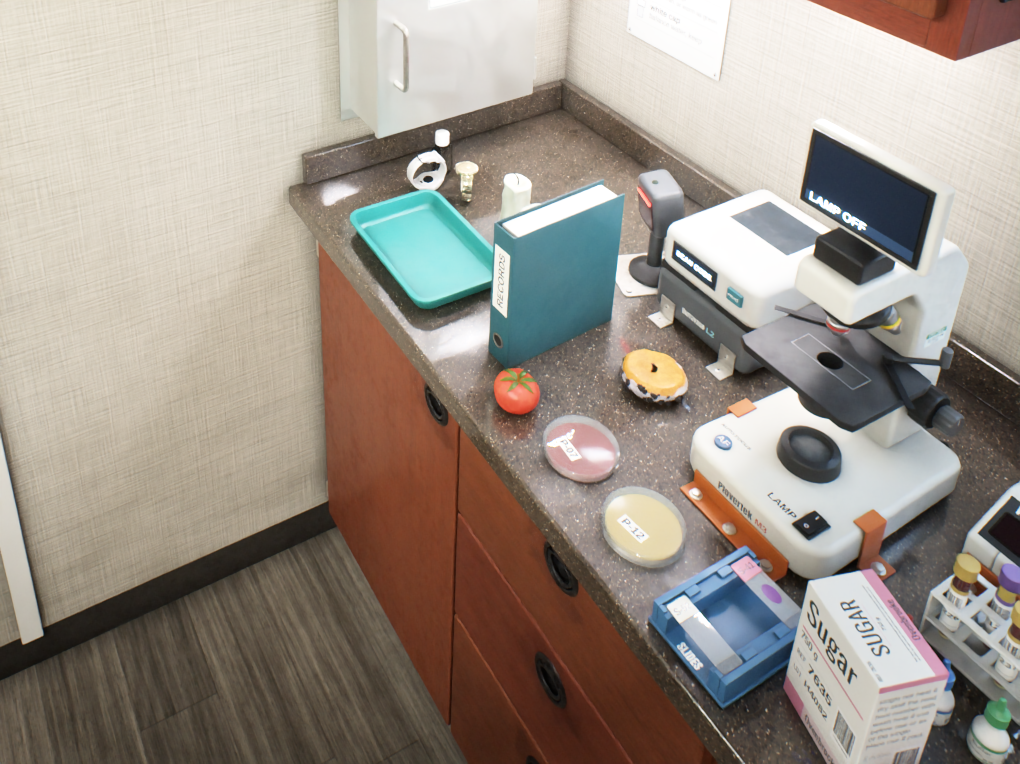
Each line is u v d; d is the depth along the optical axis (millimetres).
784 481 1093
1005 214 1195
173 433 1834
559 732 1274
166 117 1591
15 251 1554
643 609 1018
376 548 1797
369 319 1603
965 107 1214
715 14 1557
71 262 1607
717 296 1307
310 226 1675
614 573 1055
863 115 1350
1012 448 1185
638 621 1006
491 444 1218
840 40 1360
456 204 1678
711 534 1093
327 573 2032
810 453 1107
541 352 1353
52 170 1534
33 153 1509
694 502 1128
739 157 1575
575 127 1895
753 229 1351
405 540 1652
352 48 1688
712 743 918
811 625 885
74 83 1499
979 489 1134
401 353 1508
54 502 1766
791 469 1101
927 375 1103
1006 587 924
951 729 904
